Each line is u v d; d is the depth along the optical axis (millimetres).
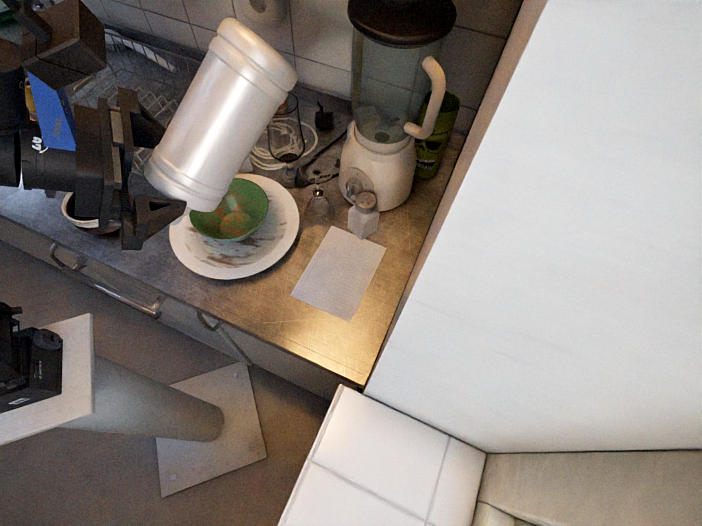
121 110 334
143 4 917
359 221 685
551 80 76
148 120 369
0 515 1226
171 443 1332
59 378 571
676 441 193
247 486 1283
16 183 290
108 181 289
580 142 84
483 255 134
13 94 249
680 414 168
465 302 168
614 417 202
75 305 1597
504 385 234
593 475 255
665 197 86
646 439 208
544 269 126
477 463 438
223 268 675
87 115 315
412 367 288
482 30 643
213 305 655
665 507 193
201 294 668
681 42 63
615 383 170
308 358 612
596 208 97
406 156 667
